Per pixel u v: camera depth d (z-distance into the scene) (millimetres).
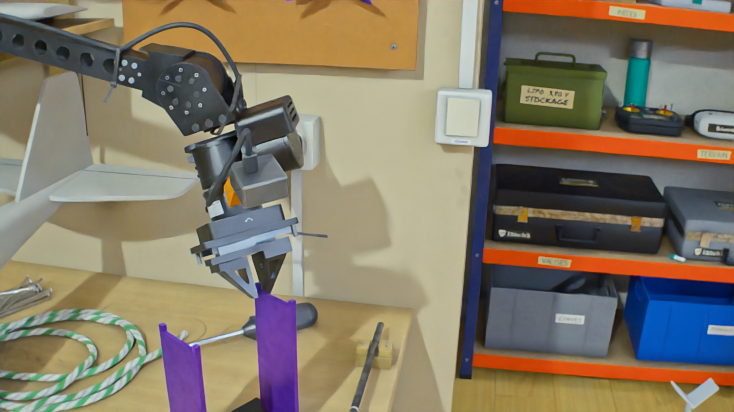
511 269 2459
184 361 640
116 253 1123
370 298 1074
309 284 1082
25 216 842
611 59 2223
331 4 898
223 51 732
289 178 1027
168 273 1119
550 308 2162
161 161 1051
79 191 920
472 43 906
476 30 911
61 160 943
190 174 995
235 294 1077
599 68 1965
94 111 1041
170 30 944
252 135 702
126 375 844
